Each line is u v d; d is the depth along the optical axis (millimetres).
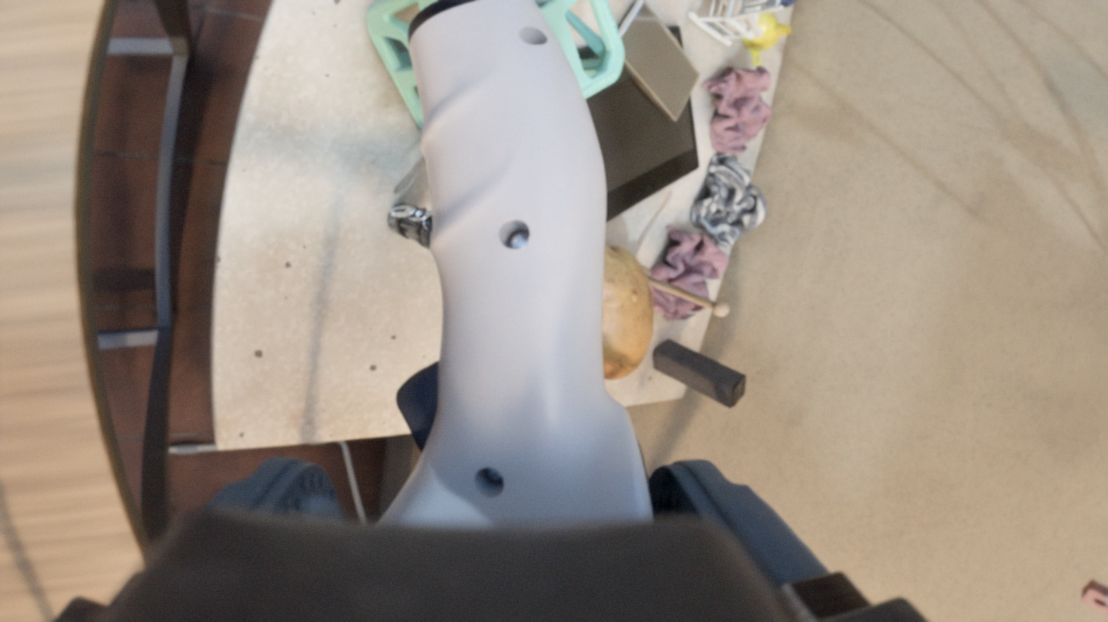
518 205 83
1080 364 278
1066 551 271
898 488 407
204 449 871
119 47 419
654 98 353
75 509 158
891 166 407
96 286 615
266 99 190
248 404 242
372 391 300
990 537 332
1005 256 331
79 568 161
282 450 1037
